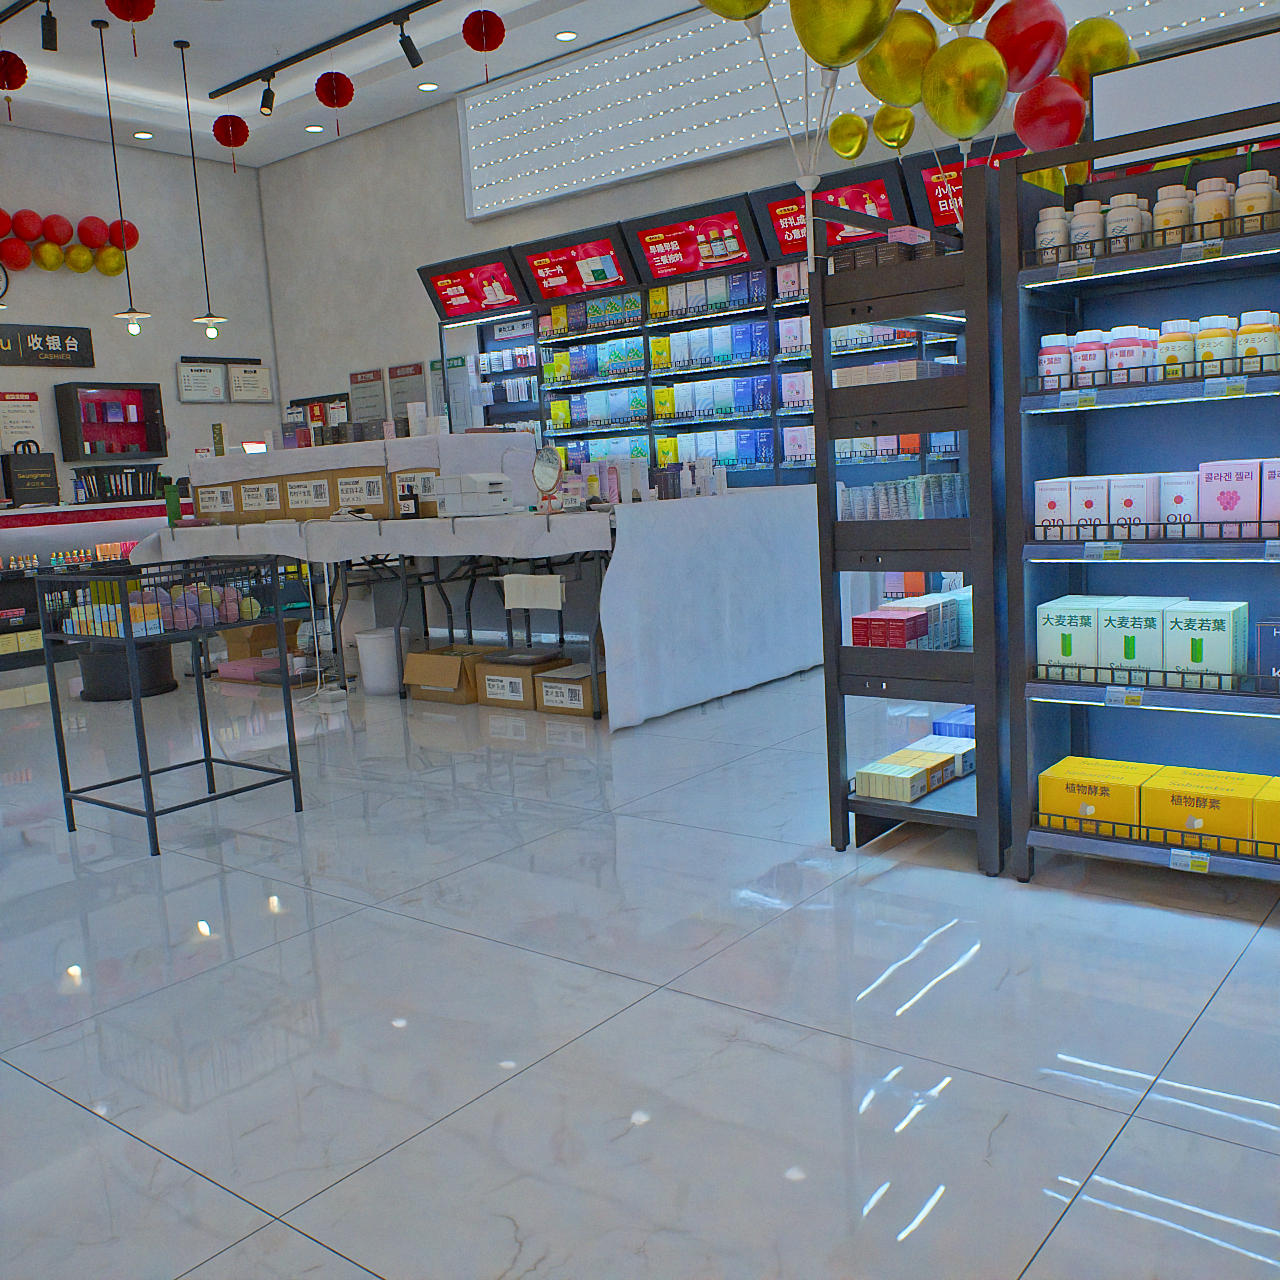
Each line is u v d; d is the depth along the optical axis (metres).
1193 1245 1.359
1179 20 5.660
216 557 6.367
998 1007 1.972
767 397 6.919
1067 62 3.818
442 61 7.845
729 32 7.156
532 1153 1.632
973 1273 1.337
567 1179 1.567
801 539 5.042
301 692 5.468
